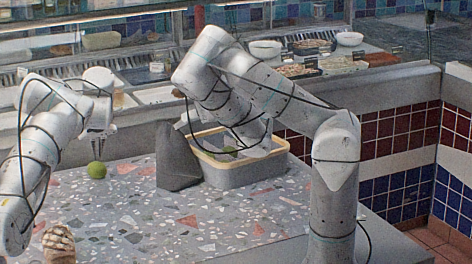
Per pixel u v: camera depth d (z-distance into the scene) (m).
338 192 1.667
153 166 2.462
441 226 3.409
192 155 2.302
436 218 3.438
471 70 3.054
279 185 2.302
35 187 1.352
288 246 1.935
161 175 2.284
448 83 3.173
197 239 1.975
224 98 1.802
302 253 1.898
